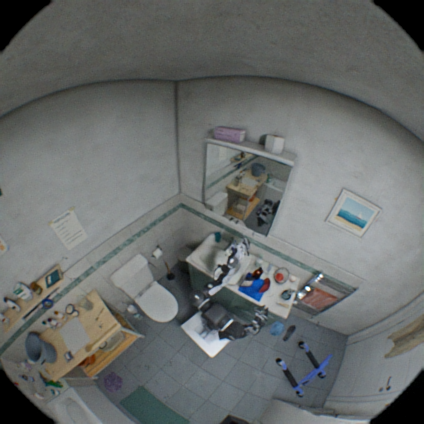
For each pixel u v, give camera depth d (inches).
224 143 36.68
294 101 27.07
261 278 52.55
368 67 5.32
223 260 63.20
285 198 41.84
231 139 37.13
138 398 27.57
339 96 19.94
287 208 42.95
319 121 26.16
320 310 50.50
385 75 4.27
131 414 18.38
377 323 32.01
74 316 32.07
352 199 28.96
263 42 10.16
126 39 8.05
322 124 26.08
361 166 24.34
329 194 33.01
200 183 59.42
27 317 16.54
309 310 52.38
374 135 18.81
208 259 63.35
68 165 26.40
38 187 20.76
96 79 19.48
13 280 14.72
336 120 23.47
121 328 37.93
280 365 43.77
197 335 46.60
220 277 37.74
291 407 18.15
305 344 48.12
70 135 23.71
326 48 6.67
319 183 33.55
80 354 22.56
